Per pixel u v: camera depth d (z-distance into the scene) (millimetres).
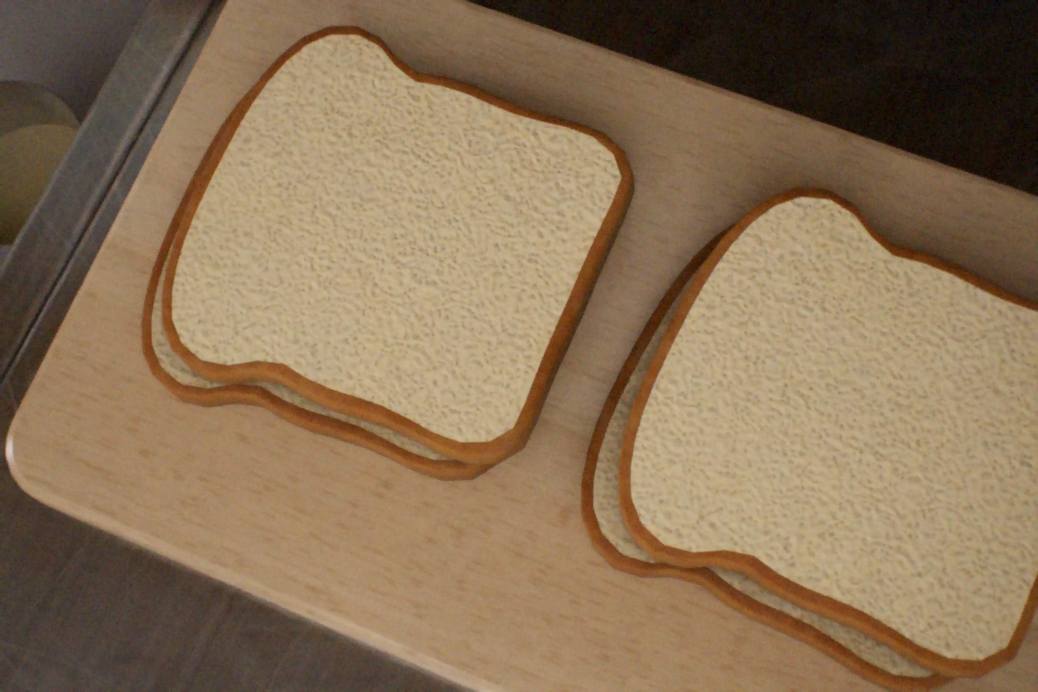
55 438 483
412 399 449
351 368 453
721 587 439
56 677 481
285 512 470
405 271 460
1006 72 507
